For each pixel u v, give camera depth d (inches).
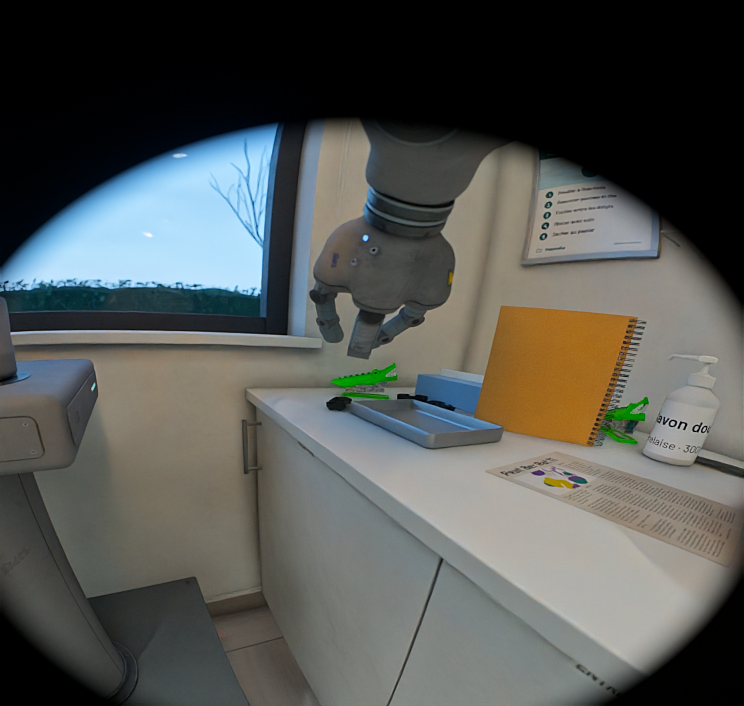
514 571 7.72
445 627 10.82
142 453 27.10
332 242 10.25
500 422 20.37
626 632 5.83
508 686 8.58
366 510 14.51
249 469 29.51
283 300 30.76
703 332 19.21
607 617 6.26
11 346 11.37
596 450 17.84
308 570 22.46
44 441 9.74
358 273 10.14
